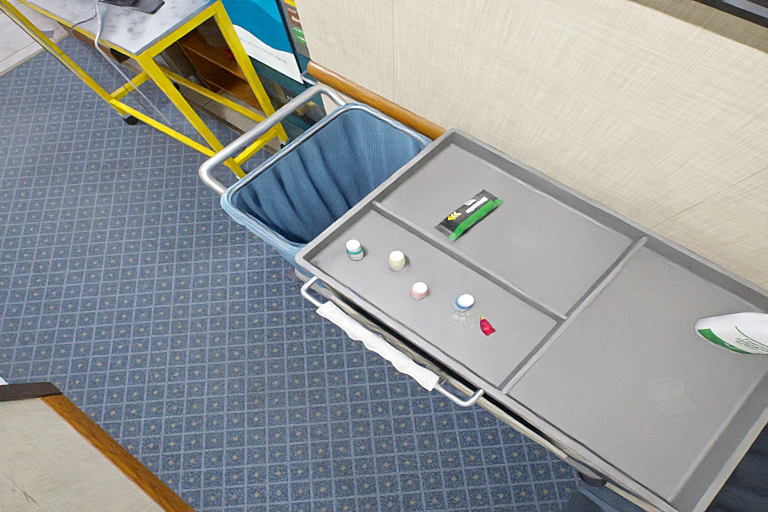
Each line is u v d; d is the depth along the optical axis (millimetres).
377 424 1593
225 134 2106
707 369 724
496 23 642
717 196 683
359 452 1558
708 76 525
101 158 2069
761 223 678
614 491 1320
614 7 519
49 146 2103
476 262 764
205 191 1987
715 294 772
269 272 1829
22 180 2032
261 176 928
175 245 1887
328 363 1680
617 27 539
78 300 1801
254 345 1713
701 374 721
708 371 722
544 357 737
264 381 1660
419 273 800
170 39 1178
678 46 515
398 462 1543
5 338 1747
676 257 776
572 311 736
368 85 1013
